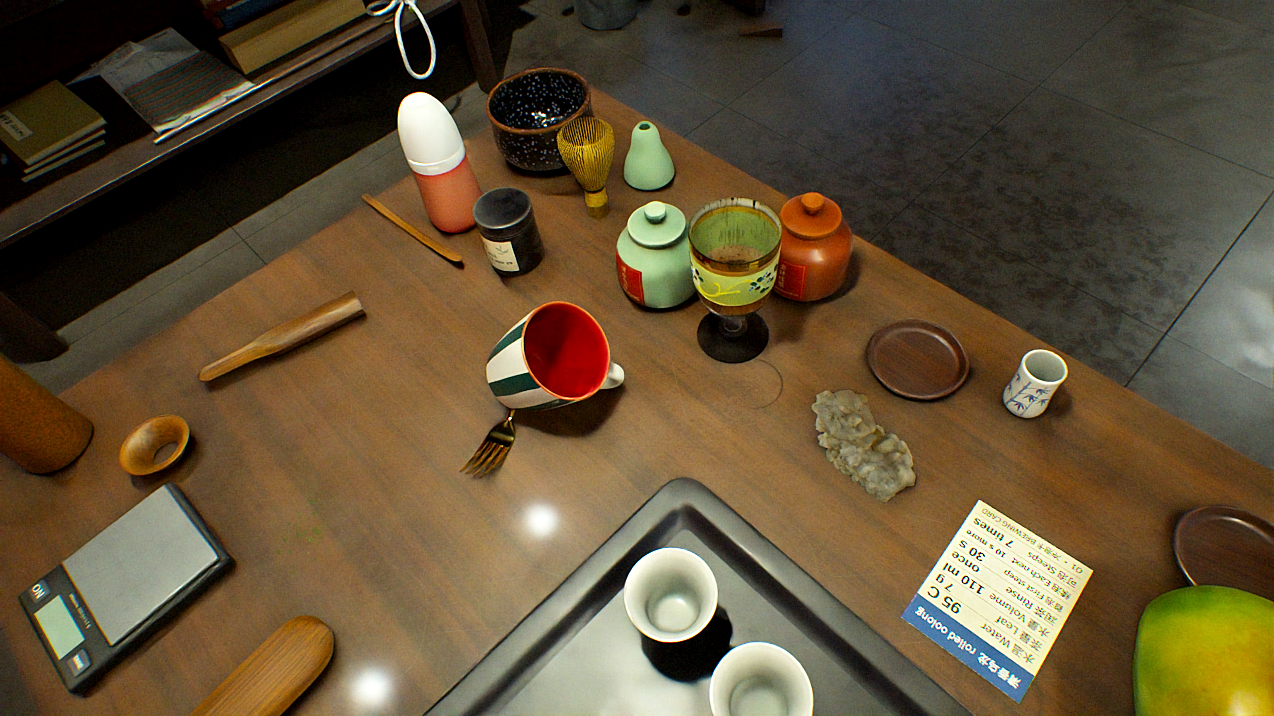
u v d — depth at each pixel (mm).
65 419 673
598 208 808
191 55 1906
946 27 2212
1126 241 1668
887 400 654
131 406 721
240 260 1877
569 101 892
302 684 549
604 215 819
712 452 638
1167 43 2077
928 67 2105
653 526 549
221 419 703
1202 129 1861
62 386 1682
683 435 650
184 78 1827
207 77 1821
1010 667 519
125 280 1870
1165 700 433
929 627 539
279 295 792
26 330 1656
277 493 651
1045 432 623
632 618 466
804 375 676
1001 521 580
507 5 2502
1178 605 459
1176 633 448
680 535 555
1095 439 615
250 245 1907
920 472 611
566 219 824
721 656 502
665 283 690
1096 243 1672
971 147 1894
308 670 556
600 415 670
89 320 1798
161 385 733
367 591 591
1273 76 1957
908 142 1926
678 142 886
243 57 1805
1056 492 591
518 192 747
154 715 549
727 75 2164
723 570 536
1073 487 592
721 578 533
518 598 578
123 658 576
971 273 1652
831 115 2016
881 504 598
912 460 618
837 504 601
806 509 601
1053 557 561
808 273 677
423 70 2314
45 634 575
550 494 628
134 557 602
